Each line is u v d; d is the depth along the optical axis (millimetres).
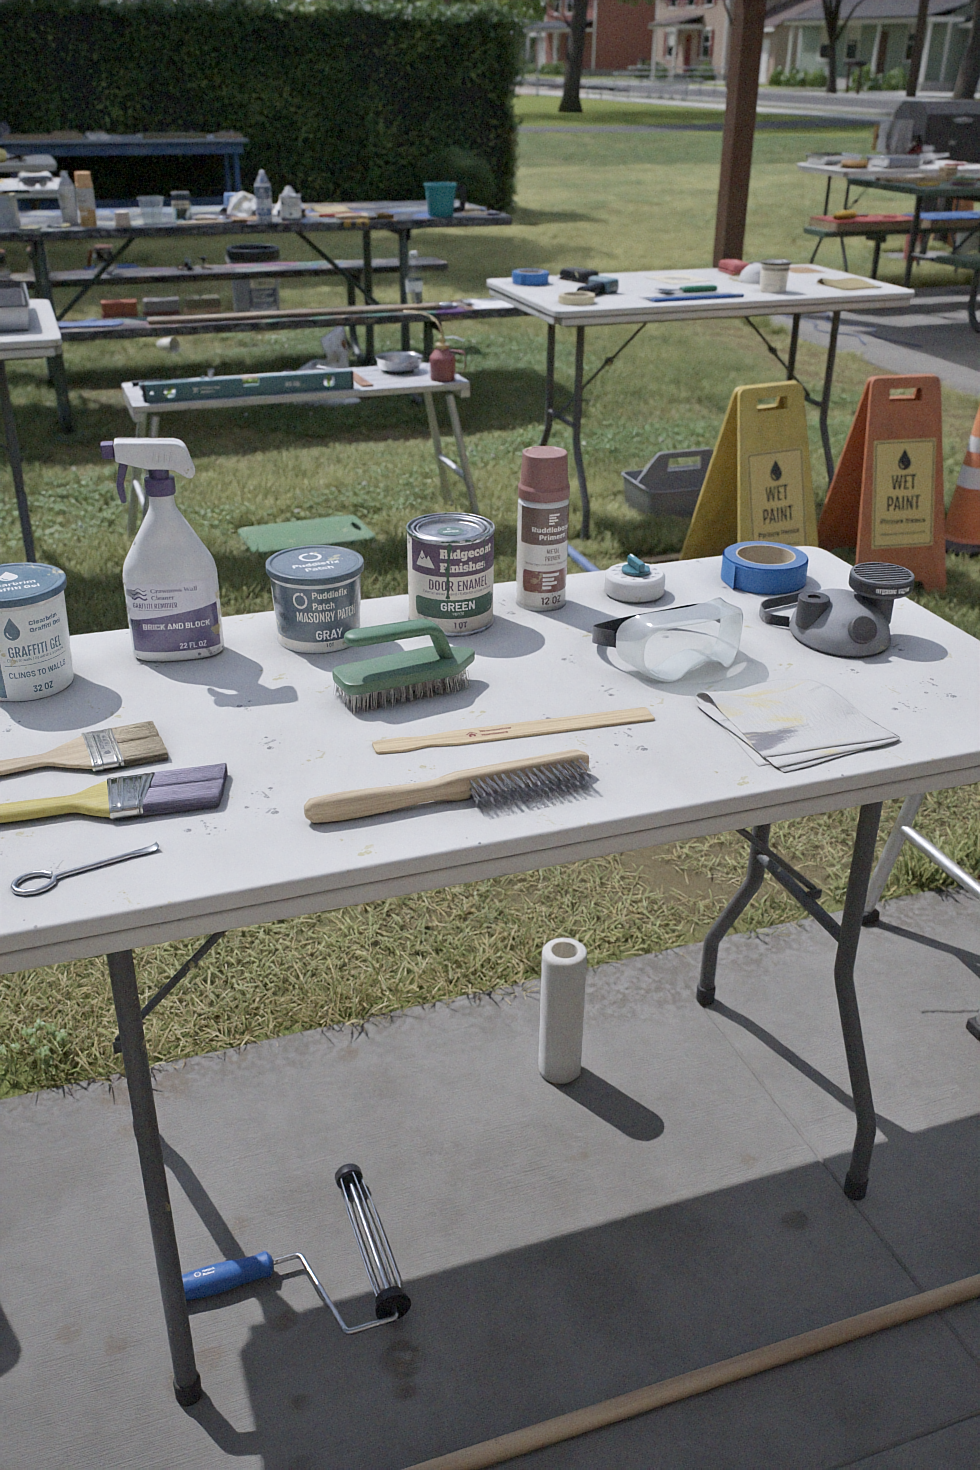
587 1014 2088
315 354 6389
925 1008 2110
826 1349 1551
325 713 1398
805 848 2547
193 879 1115
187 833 1181
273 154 11447
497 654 1539
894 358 6670
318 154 11566
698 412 5630
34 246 5041
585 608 1670
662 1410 1479
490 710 1408
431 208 5508
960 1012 2101
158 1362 1527
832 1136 1857
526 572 1641
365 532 4110
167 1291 1422
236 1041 2027
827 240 10529
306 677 1477
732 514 3744
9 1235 1688
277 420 5327
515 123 11964
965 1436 1455
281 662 1513
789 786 1270
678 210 12487
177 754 1313
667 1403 1477
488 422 5385
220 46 10889
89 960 2211
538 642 1572
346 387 3818
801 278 4228
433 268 6458
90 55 10658
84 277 5944
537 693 1447
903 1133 1864
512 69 11779
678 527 4125
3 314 3266
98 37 10621
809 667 1516
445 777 1226
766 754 1313
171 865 1134
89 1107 1893
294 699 1427
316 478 4548
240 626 1606
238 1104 1902
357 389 3814
